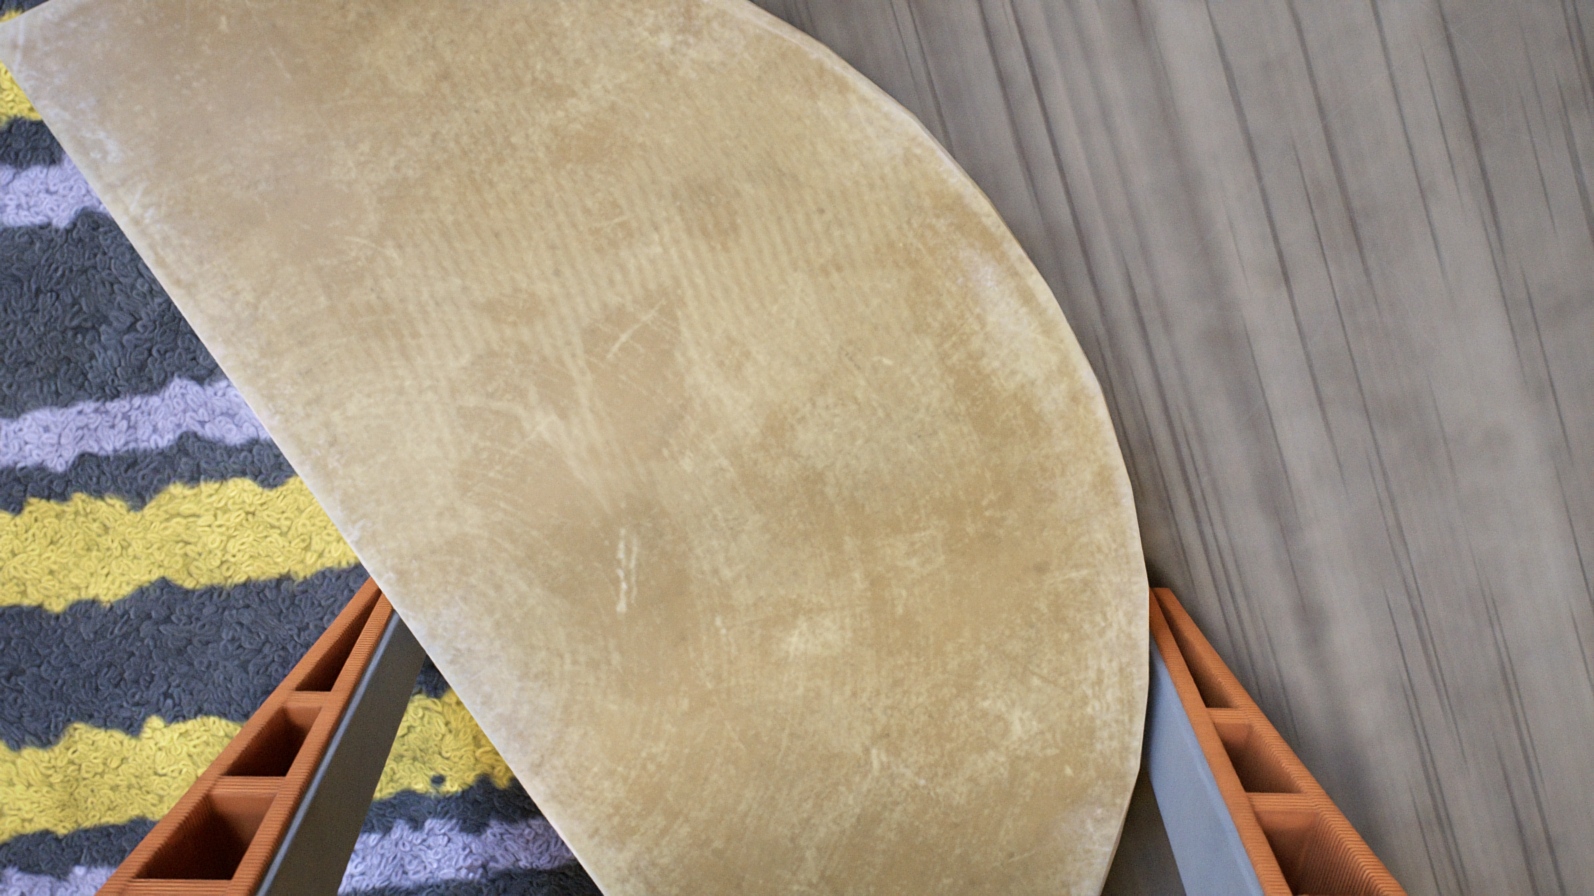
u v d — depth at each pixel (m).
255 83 0.112
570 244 0.116
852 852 0.124
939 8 0.146
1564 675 0.152
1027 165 0.148
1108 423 0.123
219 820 0.110
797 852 0.123
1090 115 0.147
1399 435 0.150
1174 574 0.152
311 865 0.109
